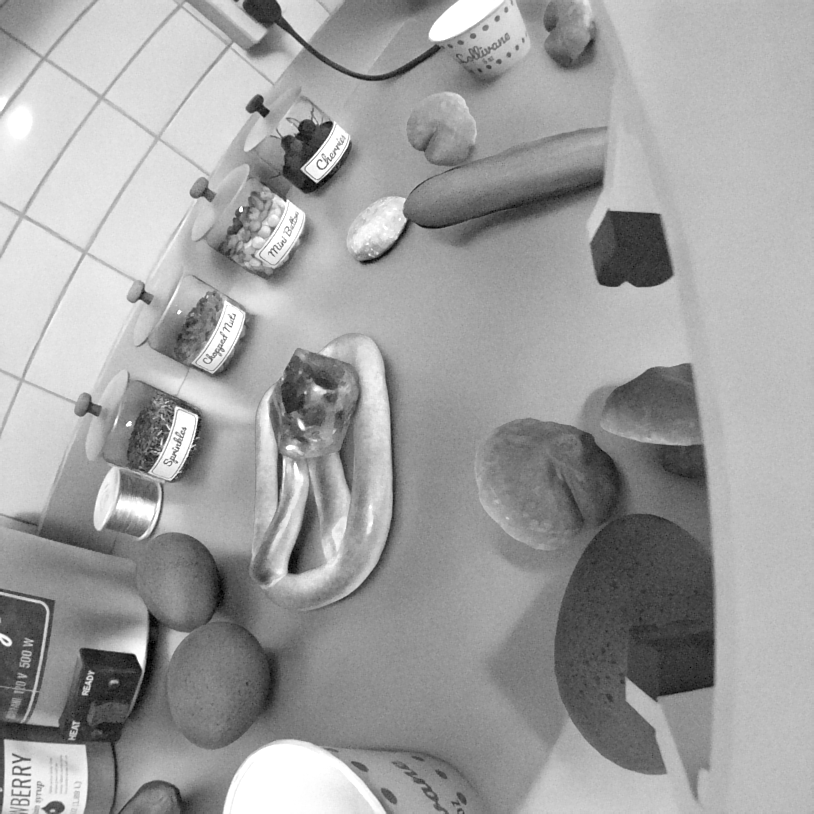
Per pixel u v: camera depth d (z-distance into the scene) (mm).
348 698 213
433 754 175
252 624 279
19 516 430
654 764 93
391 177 393
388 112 464
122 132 426
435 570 214
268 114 421
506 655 176
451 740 173
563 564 178
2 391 400
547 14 289
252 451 355
